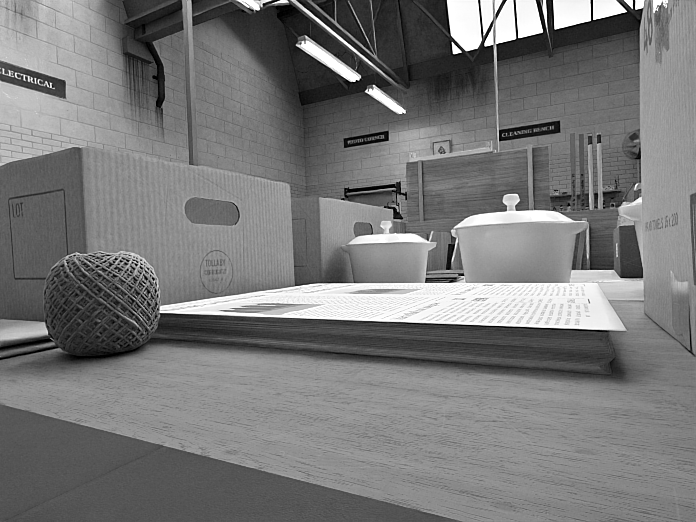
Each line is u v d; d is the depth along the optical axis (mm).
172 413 196
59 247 448
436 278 934
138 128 6693
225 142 8277
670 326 318
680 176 272
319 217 782
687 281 267
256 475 137
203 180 549
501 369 249
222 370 268
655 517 110
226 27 8359
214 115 8050
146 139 6809
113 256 319
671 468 133
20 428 183
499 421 174
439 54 8784
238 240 597
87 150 430
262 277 636
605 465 136
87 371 277
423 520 111
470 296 419
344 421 180
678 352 274
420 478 132
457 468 138
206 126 7876
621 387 210
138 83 6703
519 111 8287
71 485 135
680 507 113
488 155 3255
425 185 3488
